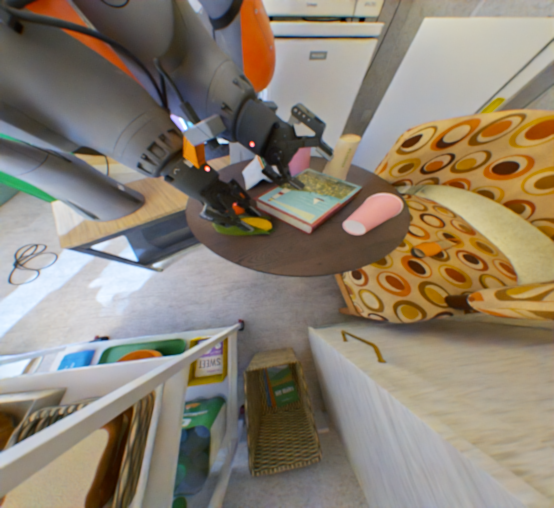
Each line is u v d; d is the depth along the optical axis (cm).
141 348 53.9
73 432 11.5
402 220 38.5
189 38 15.6
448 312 38.7
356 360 28.2
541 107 63.6
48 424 20.4
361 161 88.6
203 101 19.3
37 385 24.3
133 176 139.4
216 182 24.4
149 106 14.6
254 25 33.1
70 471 16.5
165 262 90.0
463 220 55.6
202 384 45.5
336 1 48.7
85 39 11.1
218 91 18.5
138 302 77.1
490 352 27.9
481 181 50.7
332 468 37.3
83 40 11.1
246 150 61.0
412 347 34.1
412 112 60.9
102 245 96.6
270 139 24.0
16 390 24.0
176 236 75.8
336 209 36.1
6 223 106.6
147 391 17.9
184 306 76.2
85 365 50.0
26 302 76.9
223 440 42.4
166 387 24.3
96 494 16.2
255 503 32.3
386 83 100.0
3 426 20.0
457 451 11.3
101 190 46.5
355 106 110.5
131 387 16.6
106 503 16.8
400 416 16.9
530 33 37.5
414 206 58.3
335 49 56.5
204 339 55.6
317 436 40.0
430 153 42.6
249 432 40.4
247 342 67.8
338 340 43.7
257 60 38.4
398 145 41.9
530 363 23.1
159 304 76.7
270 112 21.3
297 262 31.6
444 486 12.8
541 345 28.5
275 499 32.6
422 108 58.3
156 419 19.3
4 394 23.0
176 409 22.9
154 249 78.3
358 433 29.2
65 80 11.2
